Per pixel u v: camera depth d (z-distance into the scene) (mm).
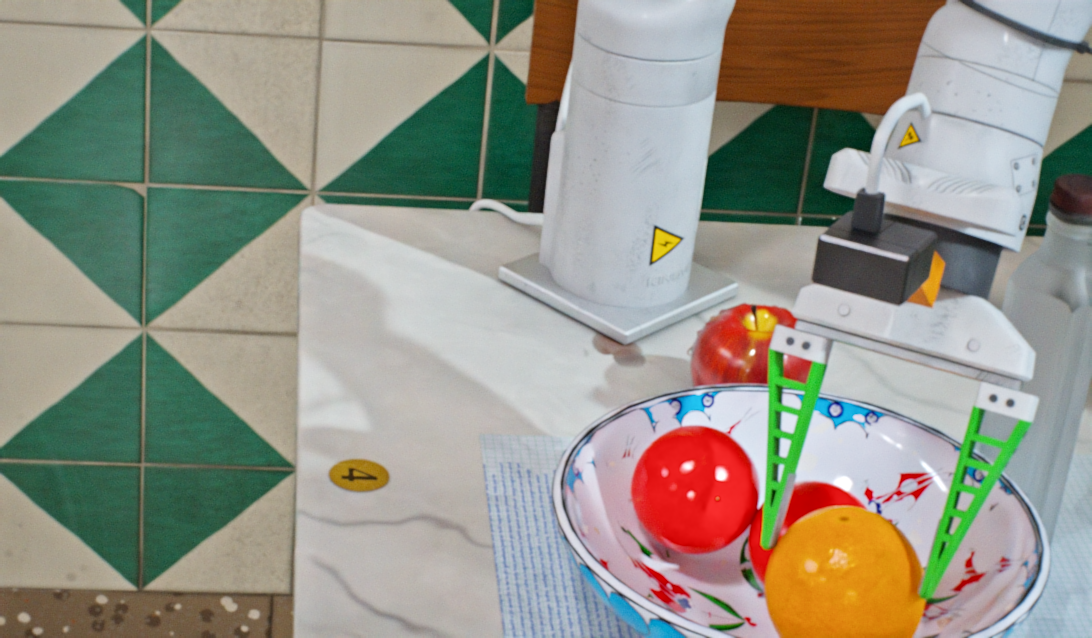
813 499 1169
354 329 1436
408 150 2072
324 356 1402
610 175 1433
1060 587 1255
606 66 1404
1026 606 1098
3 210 2064
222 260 2108
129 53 2003
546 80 1921
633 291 1469
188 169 2061
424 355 1415
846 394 1422
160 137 2044
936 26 1095
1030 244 1640
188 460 2208
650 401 1236
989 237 1074
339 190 2085
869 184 985
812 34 1948
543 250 1512
